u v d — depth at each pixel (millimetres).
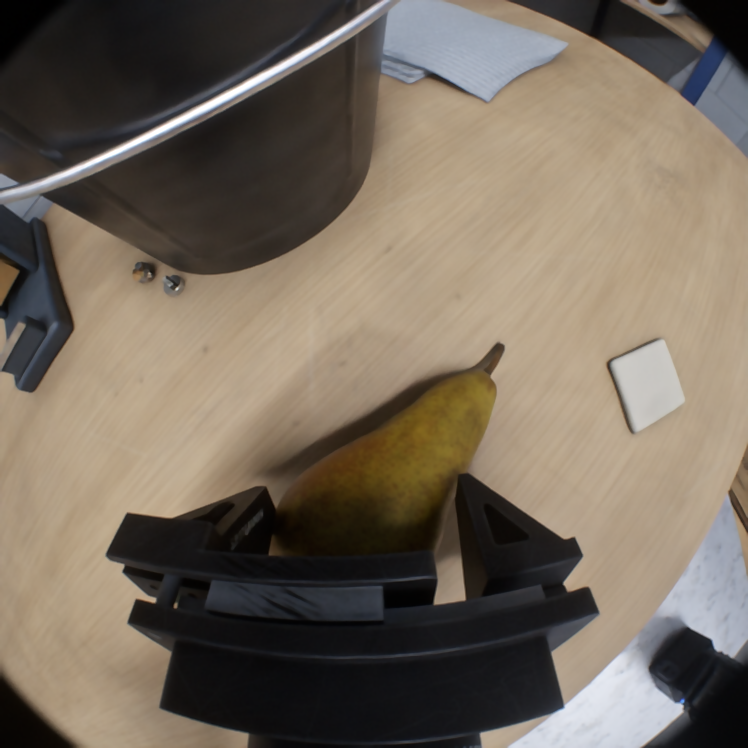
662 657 250
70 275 244
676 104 253
